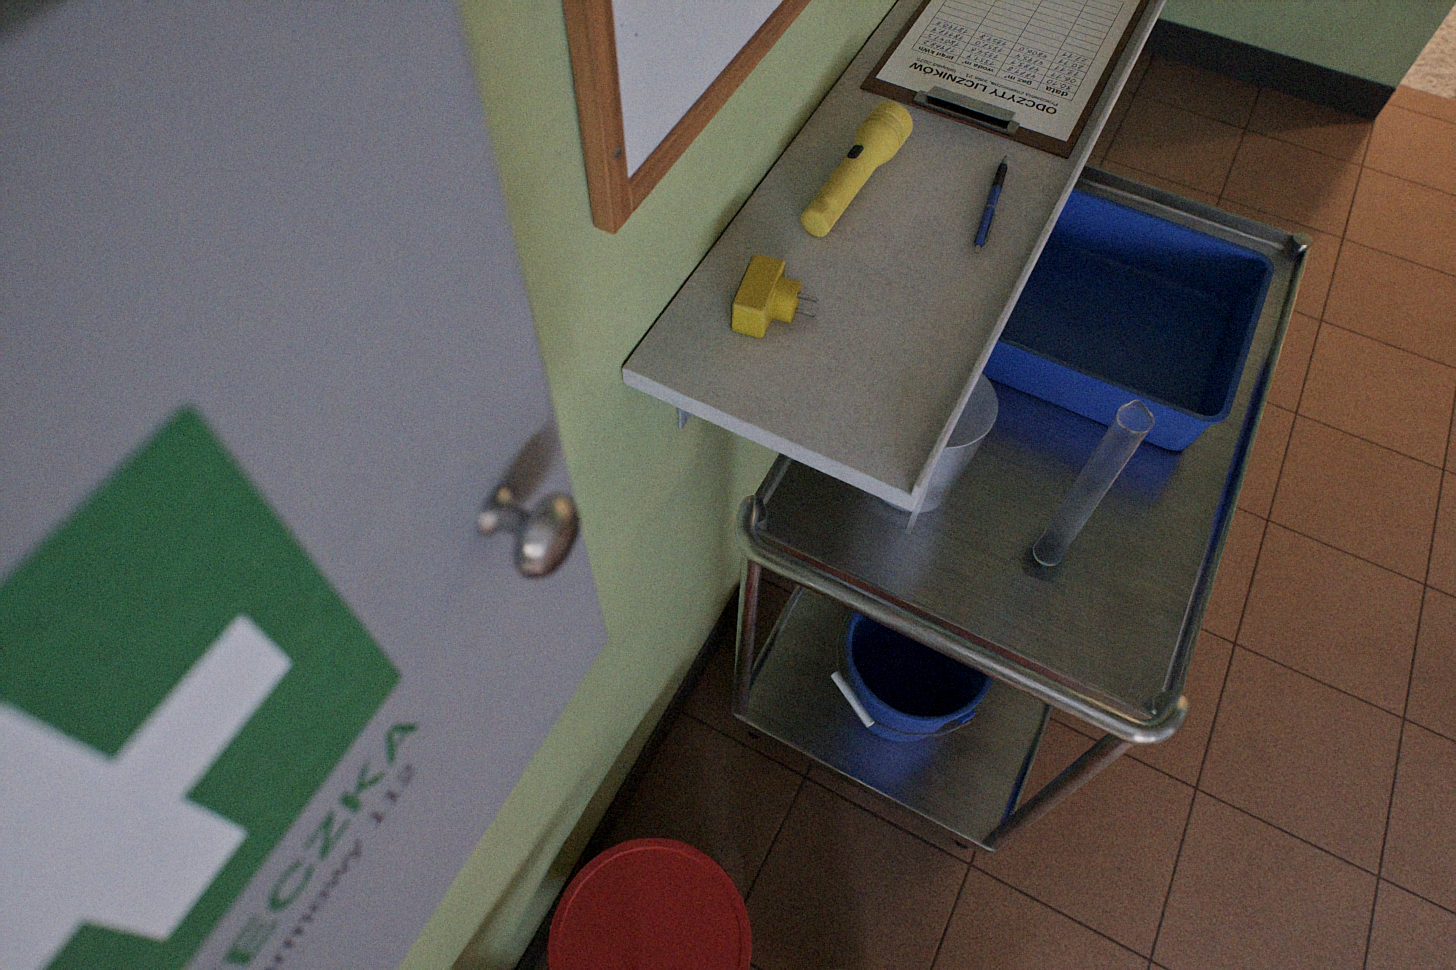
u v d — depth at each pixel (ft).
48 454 0.597
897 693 5.121
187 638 0.780
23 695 0.655
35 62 0.496
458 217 0.876
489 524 1.167
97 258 0.572
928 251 2.912
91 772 0.745
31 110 0.504
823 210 2.864
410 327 0.879
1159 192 4.171
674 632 4.657
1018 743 5.003
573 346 2.351
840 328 2.746
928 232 2.955
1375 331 7.183
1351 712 5.630
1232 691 5.686
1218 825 5.280
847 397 2.617
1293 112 8.518
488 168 0.886
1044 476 3.465
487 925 3.821
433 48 0.755
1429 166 8.167
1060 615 3.179
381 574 1.013
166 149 0.583
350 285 0.783
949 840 5.217
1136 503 3.411
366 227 0.771
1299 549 6.197
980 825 4.783
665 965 4.116
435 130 0.798
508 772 1.666
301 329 0.753
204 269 0.645
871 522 3.354
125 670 0.732
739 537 2.997
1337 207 7.884
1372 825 5.292
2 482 0.577
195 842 0.909
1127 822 5.281
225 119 0.612
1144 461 3.506
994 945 4.948
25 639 0.638
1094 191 4.258
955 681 5.044
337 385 0.820
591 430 2.673
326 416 0.824
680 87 2.187
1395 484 6.470
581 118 1.917
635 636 4.027
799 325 2.750
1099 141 8.272
